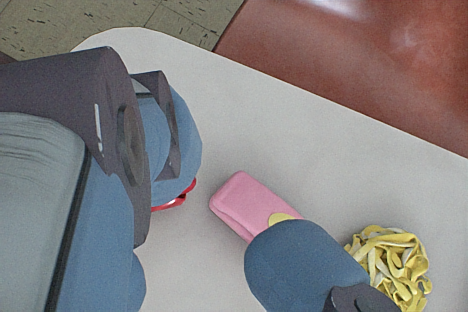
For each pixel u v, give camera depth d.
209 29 1.375
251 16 0.878
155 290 0.478
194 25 1.370
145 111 0.063
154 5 1.362
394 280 0.489
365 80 0.922
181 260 0.489
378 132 0.561
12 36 1.268
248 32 0.877
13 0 1.291
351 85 0.918
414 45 0.898
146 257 0.484
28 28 1.281
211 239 0.499
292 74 0.896
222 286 0.491
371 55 0.921
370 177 0.547
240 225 0.489
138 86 0.069
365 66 0.923
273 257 0.111
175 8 1.371
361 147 0.553
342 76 0.918
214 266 0.494
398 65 0.919
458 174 0.568
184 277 0.486
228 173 0.518
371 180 0.546
